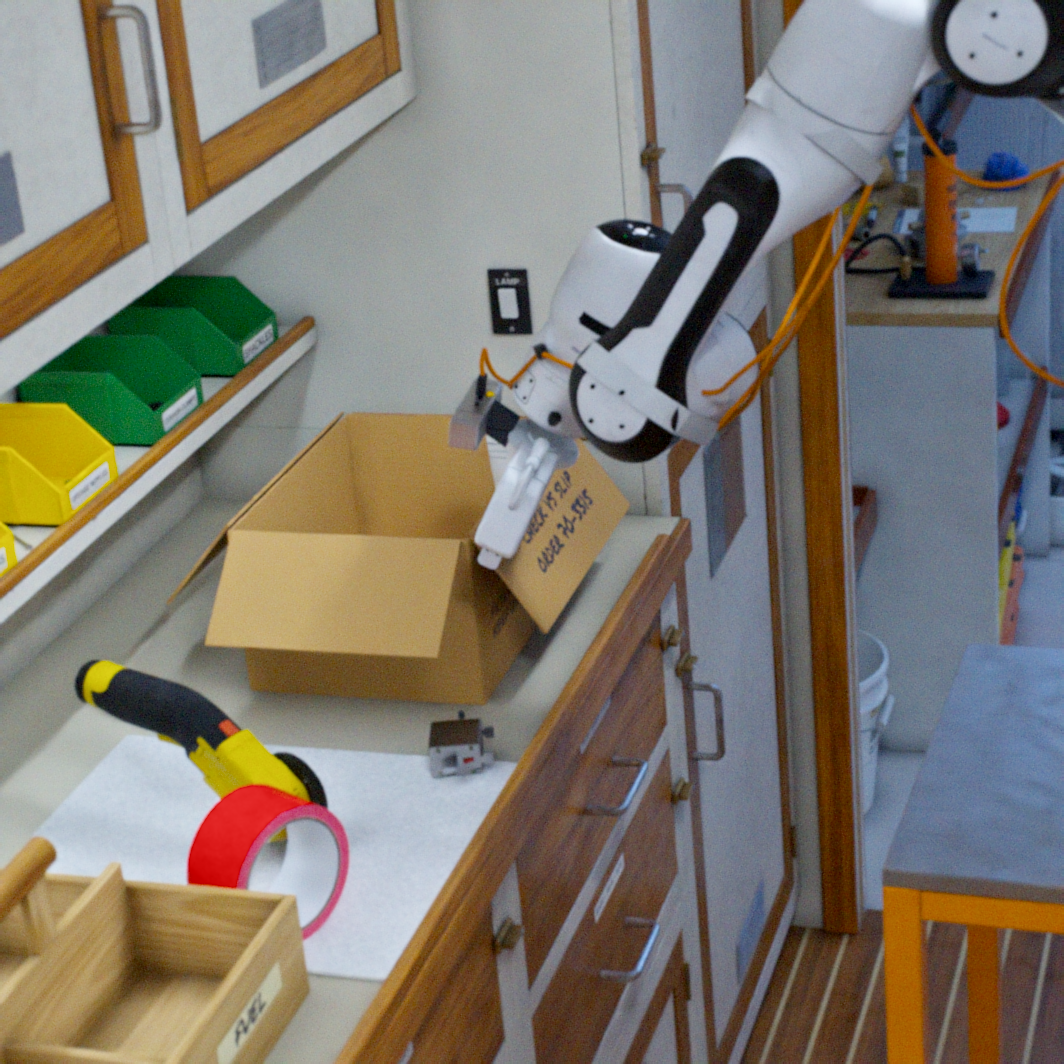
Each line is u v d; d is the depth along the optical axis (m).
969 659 2.171
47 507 2.132
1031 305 4.391
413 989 1.797
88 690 2.035
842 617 3.244
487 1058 2.078
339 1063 1.680
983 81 1.672
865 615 3.847
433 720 2.193
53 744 2.214
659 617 2.595
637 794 2.534
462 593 2.170
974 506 3.719
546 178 2.476
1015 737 2.030
